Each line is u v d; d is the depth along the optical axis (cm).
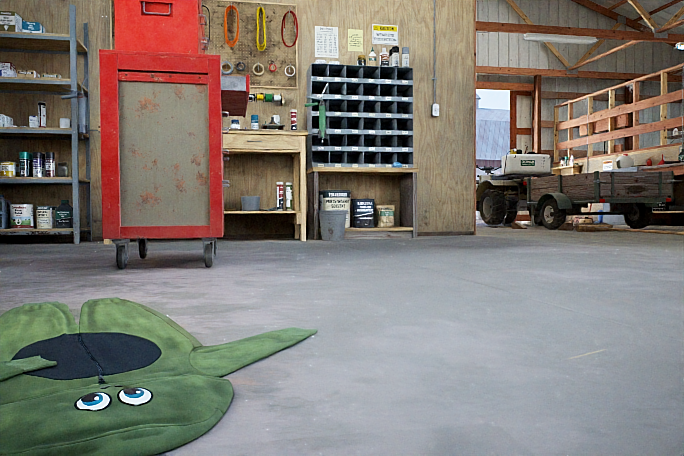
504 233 582.3
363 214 492.8
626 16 1187.7
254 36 493.5
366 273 207.6
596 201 626.2
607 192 626.8
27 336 100.8
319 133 454.9
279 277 196.5
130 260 273.0
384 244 395.9
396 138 493.2
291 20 499.6
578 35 891.6
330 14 508.9
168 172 225.5
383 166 490.7
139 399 60.1
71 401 60.1
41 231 426.5
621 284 171.7
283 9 497.9
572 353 88.7
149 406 58.9
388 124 517.4
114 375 76.2
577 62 1162.0
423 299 144.7
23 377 75.6
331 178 512.5
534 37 874.4
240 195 496.8
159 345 93.1
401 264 242.6
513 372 78.4
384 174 513.1
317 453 52.4
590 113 1049.5
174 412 58.4
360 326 110.9
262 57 495.3
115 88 219.5
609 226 617.1
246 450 53.2
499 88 1136.1
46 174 433.1
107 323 112.7
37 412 57.3
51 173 433.5
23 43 443.0
